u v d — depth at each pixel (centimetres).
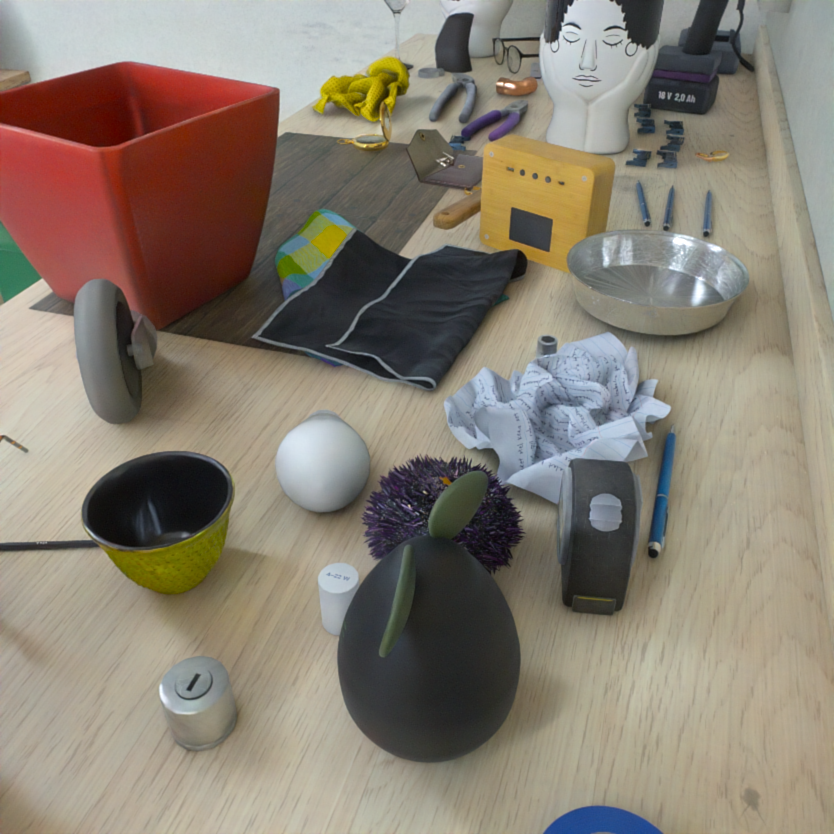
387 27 173.5
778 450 53.6
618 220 85.5
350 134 110.1
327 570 40.5
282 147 105.2
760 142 106.9
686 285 70.6
